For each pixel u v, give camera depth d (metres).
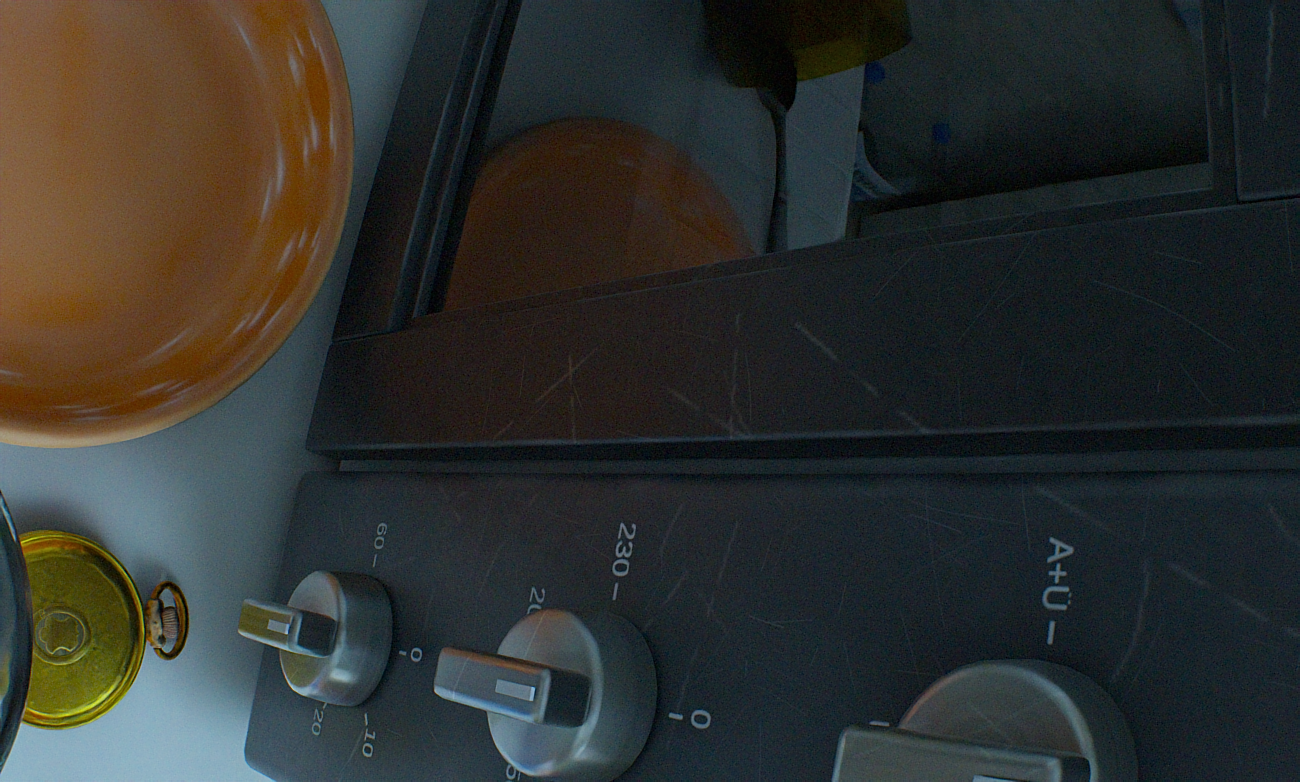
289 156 0.293
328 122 0.289
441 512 0.233
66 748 0.251
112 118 0.258
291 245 0.288
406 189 0.284
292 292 0.279
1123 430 0.132
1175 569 0.123
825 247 0.181
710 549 0.177
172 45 0.271
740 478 0.178
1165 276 0.132
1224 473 0.123
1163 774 0.116
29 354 0.244
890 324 0.162
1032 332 0.144
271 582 0.298
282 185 0.292
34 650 0.235
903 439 0.157
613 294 0.210
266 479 0.298
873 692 0.148
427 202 0.279
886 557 0.153
